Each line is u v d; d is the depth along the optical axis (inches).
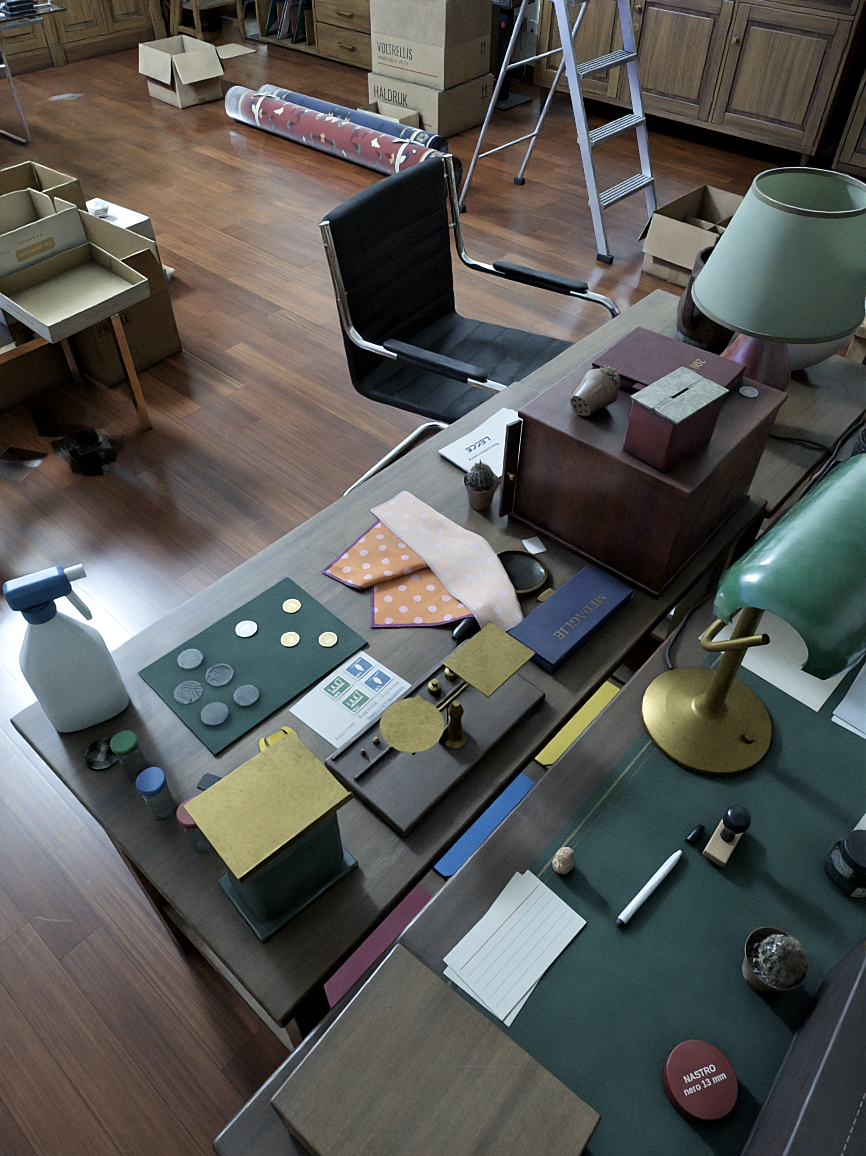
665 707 37.25
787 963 27.76
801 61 147.14
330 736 37.81
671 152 171.59
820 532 25.98
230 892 32.36
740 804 34.67
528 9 196.58
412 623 42.56
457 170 153.61
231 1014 56.24
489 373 80.05
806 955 30.40
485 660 35.82
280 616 42.78
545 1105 23.73
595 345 66.52
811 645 24.39
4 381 103.54
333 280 71.25
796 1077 24.63
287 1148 26.21
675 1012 29.03
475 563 45.13
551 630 41.20
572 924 31.08
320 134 165.41
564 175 162.47
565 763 36.02
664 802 34.72
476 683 34.96
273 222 146.40
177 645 41.56
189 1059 54.33
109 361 107.22
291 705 39.04
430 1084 24.09
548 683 40.01
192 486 95.36
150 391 108.97
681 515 39.73
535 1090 23.99
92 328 103.03
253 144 173.78
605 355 45.01
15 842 64.84
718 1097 26.64
